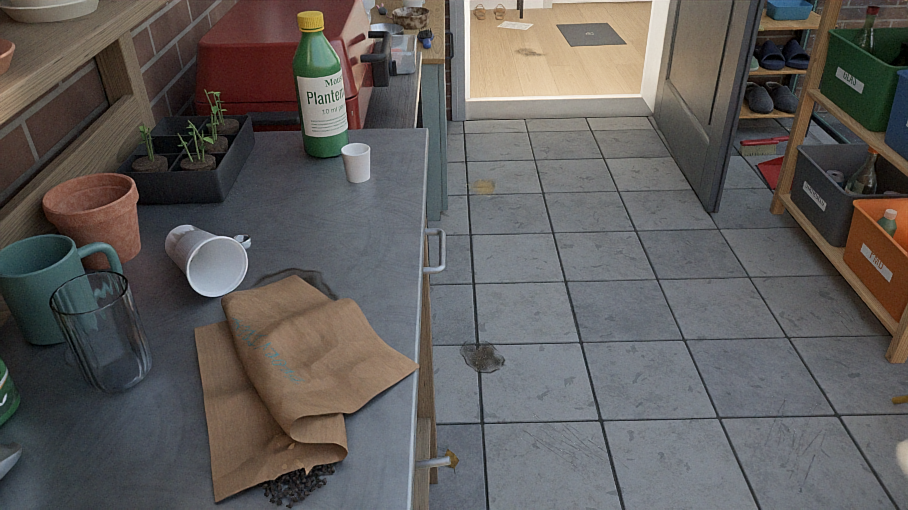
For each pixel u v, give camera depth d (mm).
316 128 1045
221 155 992
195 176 937
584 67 4007
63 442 605
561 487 1580
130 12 756
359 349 684
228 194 982
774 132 3195
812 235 2296
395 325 731
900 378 1850
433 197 2531
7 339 724
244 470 566
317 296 759
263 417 621
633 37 4480
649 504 1538
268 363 642
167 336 723
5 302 753
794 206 2453
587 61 4096
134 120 1070
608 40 4423
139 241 860
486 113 3455
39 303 682
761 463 1626
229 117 1100
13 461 561
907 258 1825
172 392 654
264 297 757
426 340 1356
